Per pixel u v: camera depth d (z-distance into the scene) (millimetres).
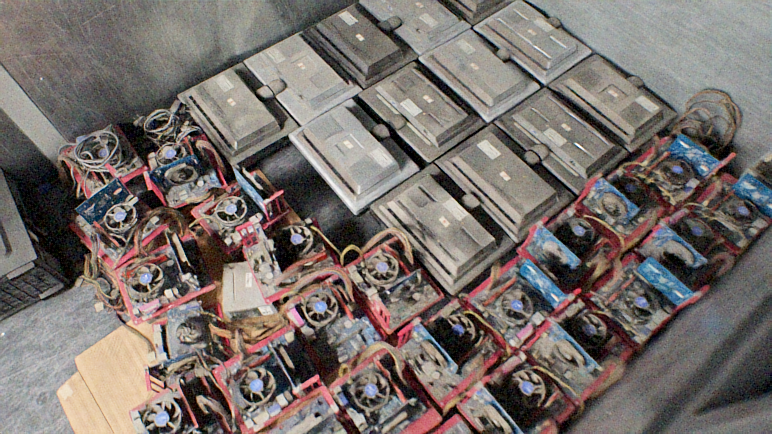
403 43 2005
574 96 1877
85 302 1581
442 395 1368
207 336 1513
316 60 1904
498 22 2020
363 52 1928
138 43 1648
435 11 2043
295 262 1546
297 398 1367
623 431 876
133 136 1887
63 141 1722
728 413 582
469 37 1977
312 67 1893
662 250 1539
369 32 1980
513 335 1450
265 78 1905
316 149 1738
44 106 1595
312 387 1337
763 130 1661
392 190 1690
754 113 1654
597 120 1838
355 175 1664
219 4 1737
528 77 1932
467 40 1969
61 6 1423
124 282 1427
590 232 1555
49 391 1455
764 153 1701
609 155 1746
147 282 1443
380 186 1687
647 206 1658
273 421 1424
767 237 1486
